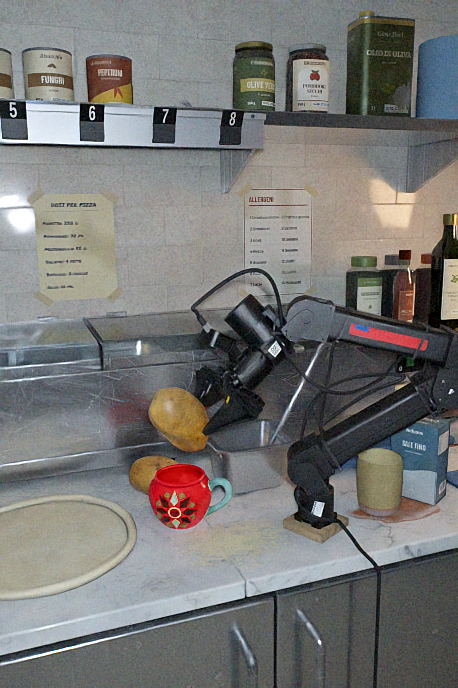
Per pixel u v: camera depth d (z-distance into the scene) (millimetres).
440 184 1840
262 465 1179
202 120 1234
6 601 864
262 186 1650
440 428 1098
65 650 836
